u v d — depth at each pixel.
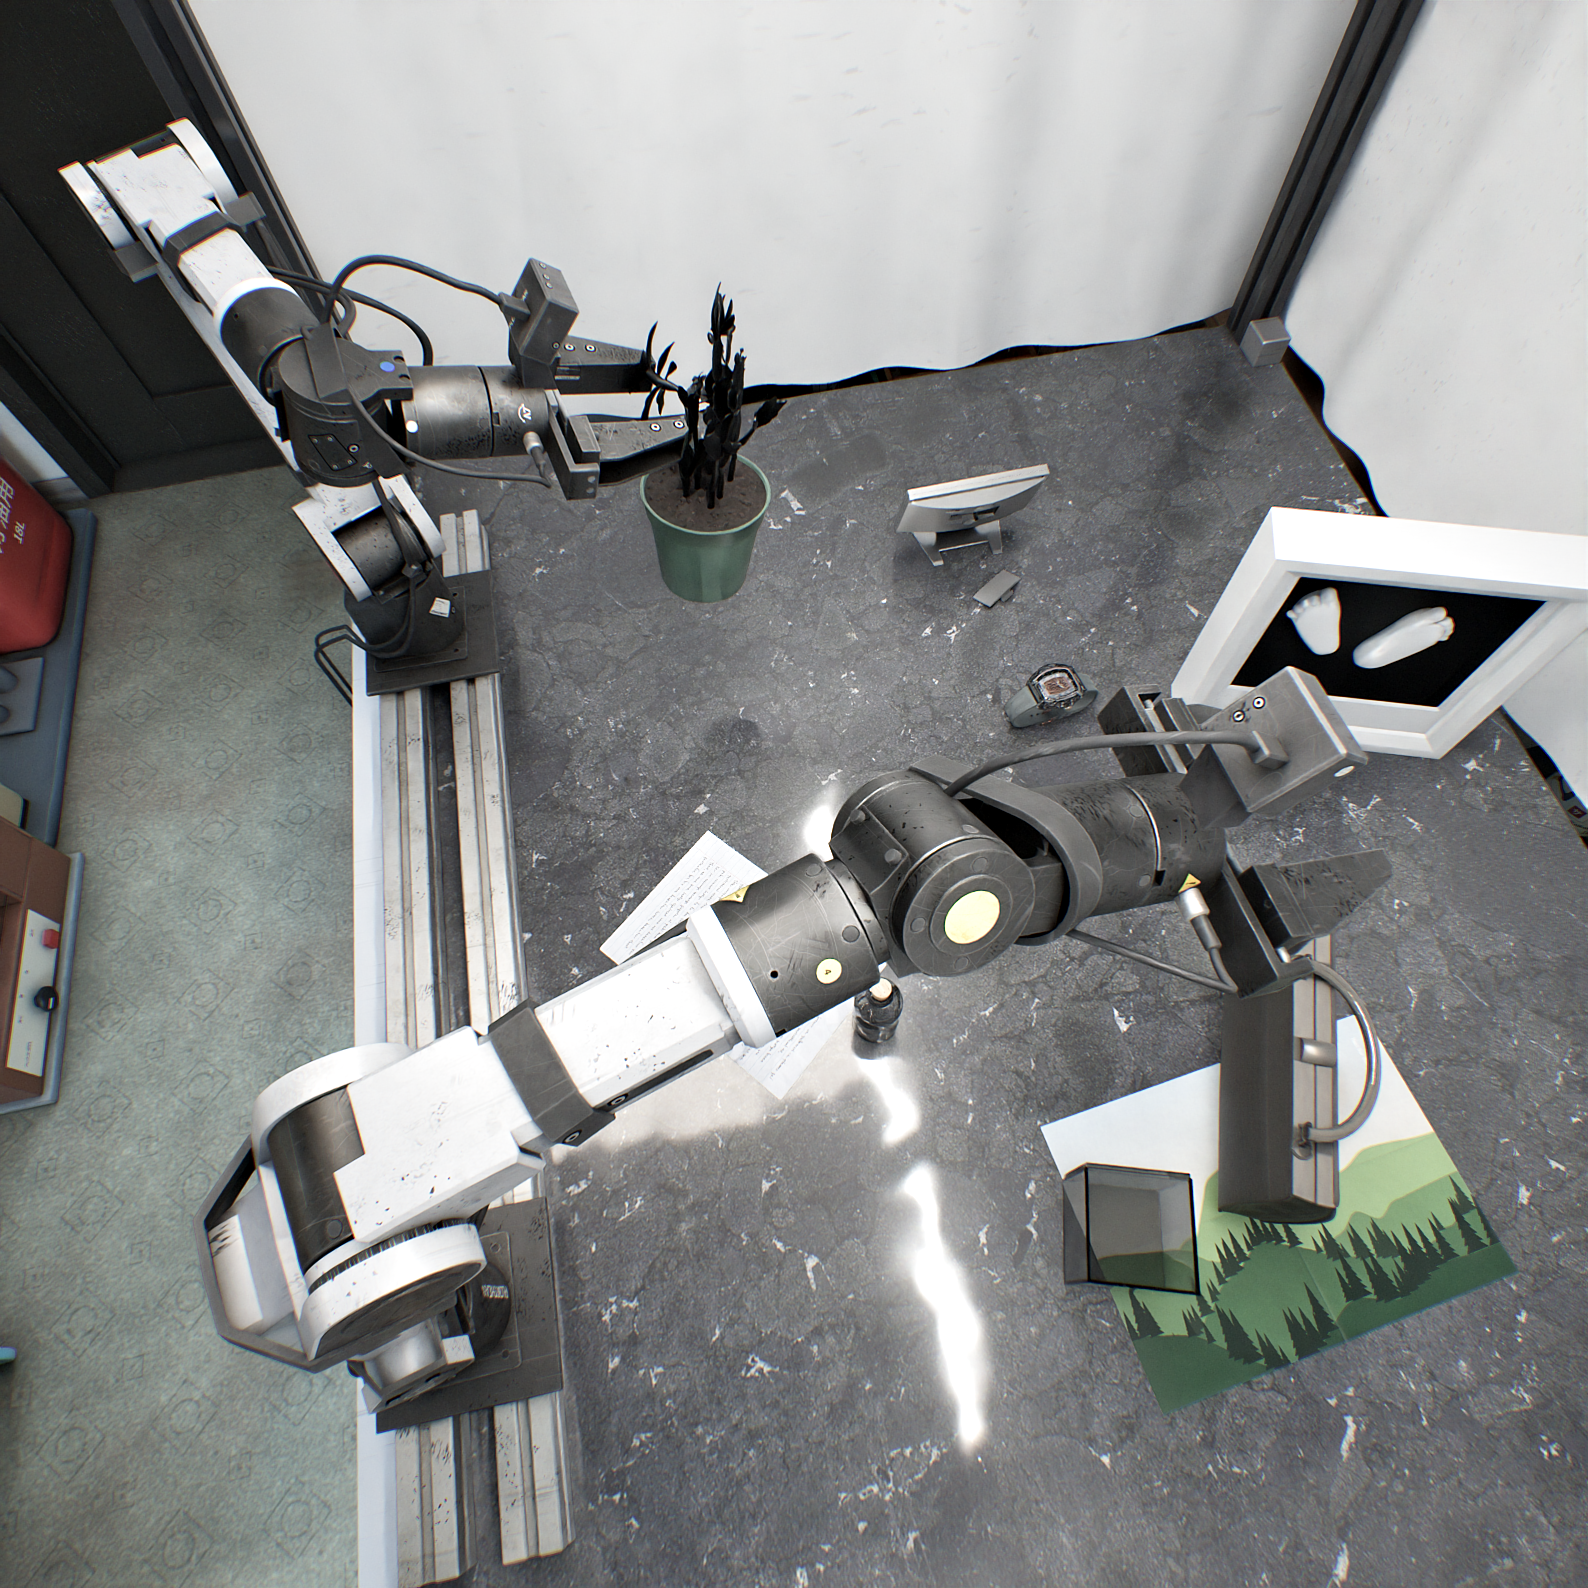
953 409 1.183
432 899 0.879
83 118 1.652
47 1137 1.560
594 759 0.977
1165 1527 0.688
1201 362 1.209
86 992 1.666
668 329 1.088
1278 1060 0.708
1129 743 0.360
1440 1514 0.688
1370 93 0.970
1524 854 0.908
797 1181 0.796
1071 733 0.977
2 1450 1.371
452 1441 0.688
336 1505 1.333
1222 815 0.405
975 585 1.063
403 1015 0.824
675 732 0.989
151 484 2.185
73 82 1.607
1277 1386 0.725
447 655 0.976
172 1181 1.526
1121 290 1.167
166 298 1.935
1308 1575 0.674
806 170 0.980
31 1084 1.551
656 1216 0.787
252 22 0.787
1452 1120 0.805
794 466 1.147
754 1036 0.371
